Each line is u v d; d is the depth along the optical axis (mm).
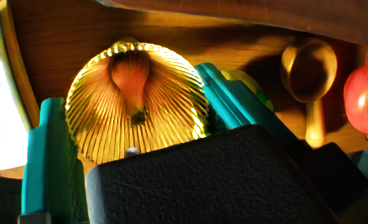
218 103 110
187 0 54
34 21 186
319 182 61
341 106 294
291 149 82
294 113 279
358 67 277
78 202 96
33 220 65
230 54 235
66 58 205
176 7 55
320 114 256
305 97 245
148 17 207
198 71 130
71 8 190
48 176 81
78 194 103
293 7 60
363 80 238
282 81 240
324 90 243
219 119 118
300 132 293
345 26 65
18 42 188
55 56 202
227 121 102
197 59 231
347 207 53
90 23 198
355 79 249
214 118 123
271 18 60
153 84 173
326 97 281
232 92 112
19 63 163
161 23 211
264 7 58
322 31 65
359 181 58
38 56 198
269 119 97
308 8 61
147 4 53
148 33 212
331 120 298
